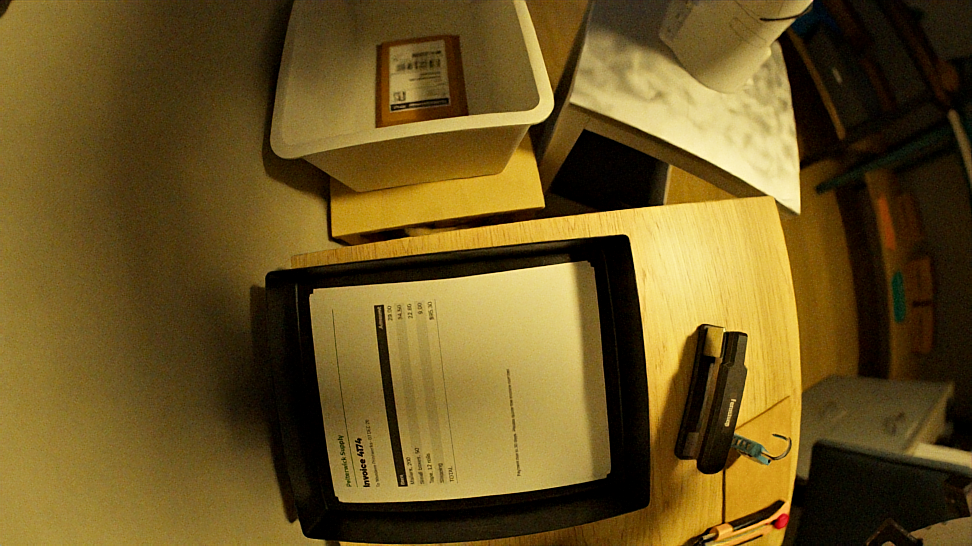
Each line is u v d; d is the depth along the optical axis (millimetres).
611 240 282
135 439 125
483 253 281
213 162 248
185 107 204
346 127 499
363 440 287
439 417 292
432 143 367
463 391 295
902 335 687
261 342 299
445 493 281
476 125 316
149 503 115
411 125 316
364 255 318
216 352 229
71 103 89
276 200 365
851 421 601
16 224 61
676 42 392
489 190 515
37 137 68
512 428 290
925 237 663
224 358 238
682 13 406
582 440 288
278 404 247
